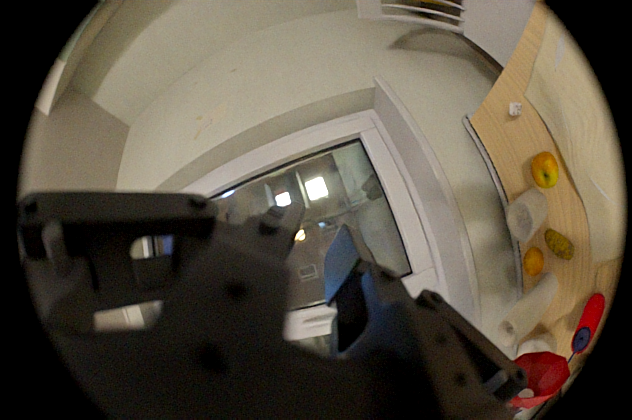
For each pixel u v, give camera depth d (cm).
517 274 29.8
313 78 55.4
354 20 64.6
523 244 25.5
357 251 6.2
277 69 59.6
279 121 56.9
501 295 32.7
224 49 75.4
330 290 6.6
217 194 66.8
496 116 24.7
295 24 70.1
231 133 55.3
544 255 17.2
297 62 59.0
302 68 57.6
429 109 47.2
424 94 48.5
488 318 32.1
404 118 44.7
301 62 58.6
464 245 36.1
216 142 55.7
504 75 15.5
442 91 48.0
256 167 62.1
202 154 56.2
